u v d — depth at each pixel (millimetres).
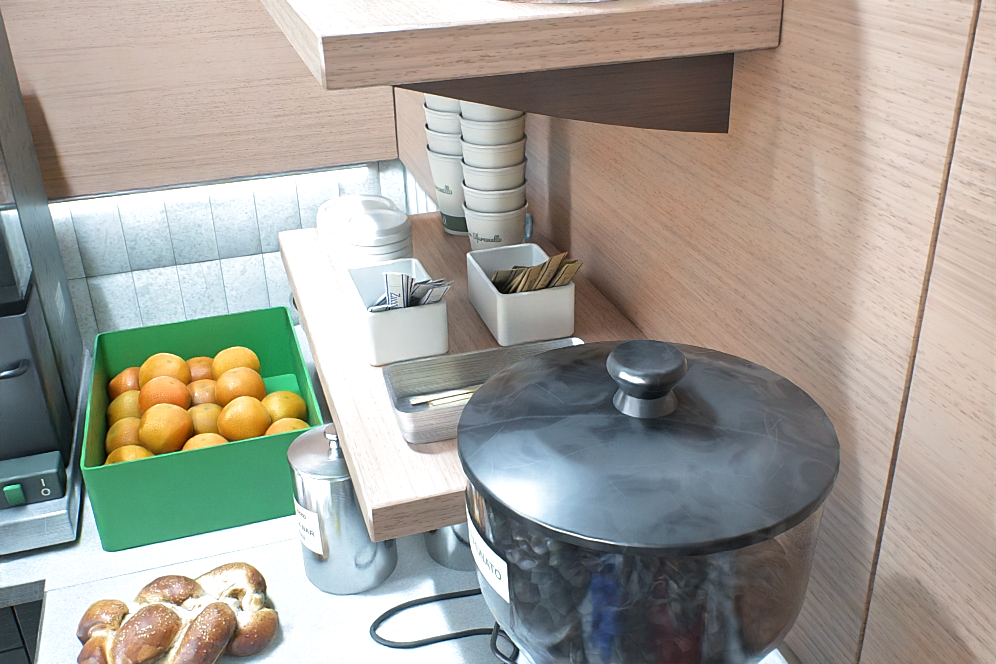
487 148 905
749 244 651
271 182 1725
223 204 1716
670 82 626
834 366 581
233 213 1728
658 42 556
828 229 565
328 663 1090
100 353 1541
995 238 445
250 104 1649
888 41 492
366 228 905
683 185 728
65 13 1508
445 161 1011
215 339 1611
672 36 557
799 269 600
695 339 750
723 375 518
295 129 1689
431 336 801
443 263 990
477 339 838
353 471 686
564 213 983
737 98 637
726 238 679
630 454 453
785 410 492
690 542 413
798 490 440
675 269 763
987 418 468
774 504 431
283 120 1677
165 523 1275
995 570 479
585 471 445
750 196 641
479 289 858
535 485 445
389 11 554
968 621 504
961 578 504
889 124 501
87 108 1575
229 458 1264
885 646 577
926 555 528
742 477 441
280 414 1446
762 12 568
